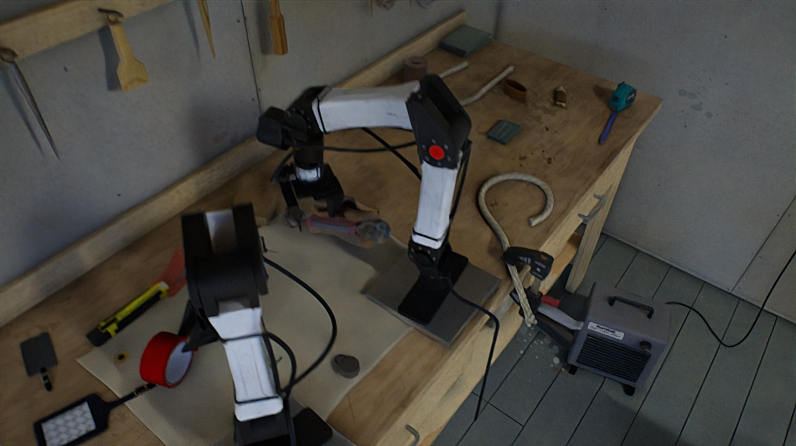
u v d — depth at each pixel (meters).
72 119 1.077
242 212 0.737
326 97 0.958
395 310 1.149
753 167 1.987
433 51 1.953
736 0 1.744
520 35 2.267
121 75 1.044
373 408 1.018
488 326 1.912
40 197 1.095
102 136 1.142
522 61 1.915
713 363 2.092
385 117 0.922
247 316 0.728
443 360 1.090
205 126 1.341
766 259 2.144
